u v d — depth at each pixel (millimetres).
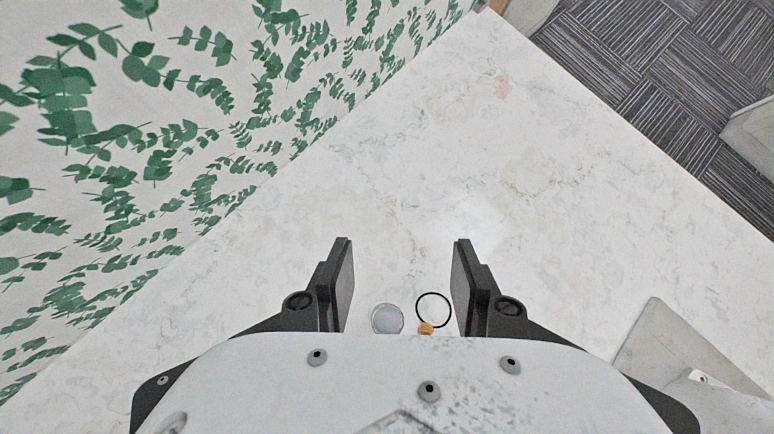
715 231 592
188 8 216
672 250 569
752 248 593
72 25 175
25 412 388
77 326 388
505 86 616
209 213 436
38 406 391
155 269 433
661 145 1598
